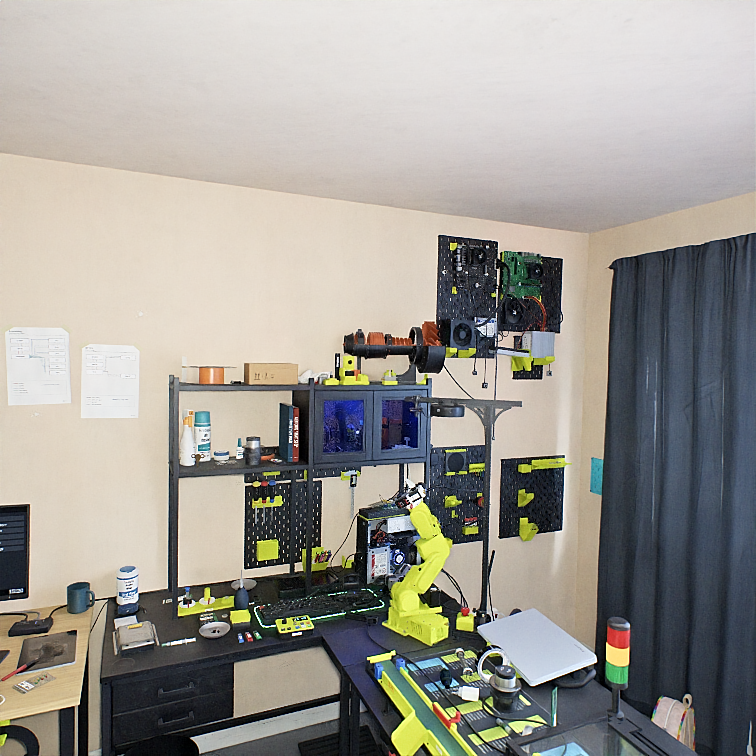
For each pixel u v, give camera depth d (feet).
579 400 10.766
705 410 8.003
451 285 9.471
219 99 5.301
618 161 6.745
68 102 5.444
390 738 4.944
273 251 8.289
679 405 8.411
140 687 6.010
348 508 8.970
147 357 7.676
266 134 6.123
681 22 3.963
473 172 7.242
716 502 7.950
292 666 8.727
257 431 8.327
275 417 8.424
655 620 8.920
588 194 8.116
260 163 7.064
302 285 8.489
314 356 8.619
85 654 6.208
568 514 10.797
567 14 3.891
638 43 4.231
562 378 10.575
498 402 6.757
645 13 3.866
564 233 10.422
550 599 10.722
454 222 9.482
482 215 9.432
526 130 5.875
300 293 8.483
